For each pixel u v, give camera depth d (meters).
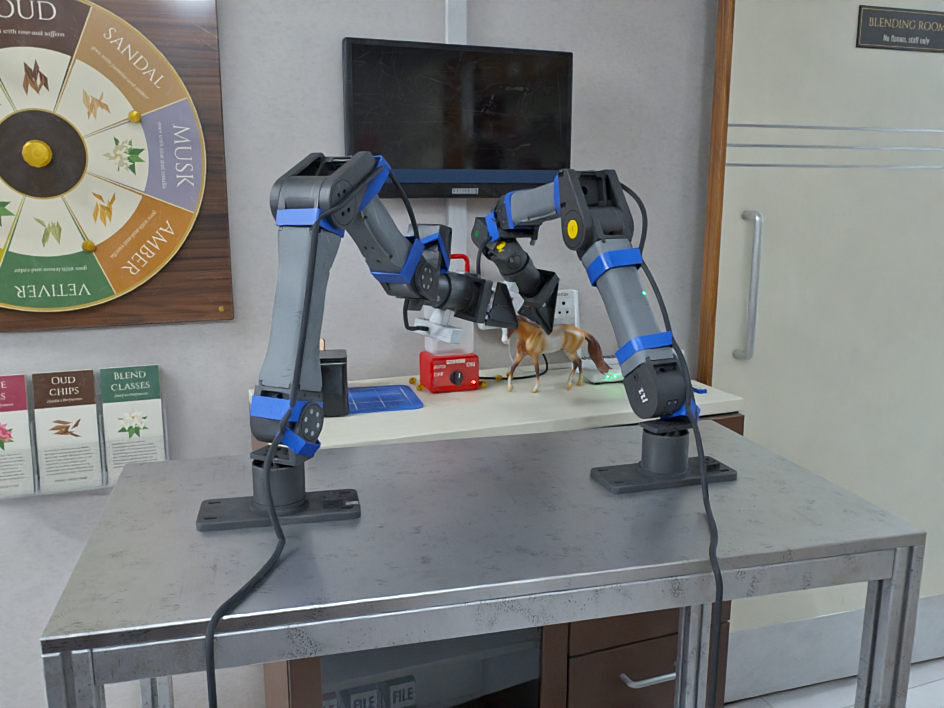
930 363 1.941
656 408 1.051
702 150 1.848
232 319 1.529
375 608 0.771
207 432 1.564
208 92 1.439
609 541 0.895
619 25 1.717
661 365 1.080
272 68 1.485
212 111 1.447
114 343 1.475
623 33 1.724
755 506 0.993
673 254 1.871
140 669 0.729
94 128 1.361
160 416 1.495
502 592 0.801
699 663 1.410
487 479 1.084
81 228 1.382
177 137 1.410
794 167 1.727
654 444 1.059
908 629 0.942
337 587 0.791
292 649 0.761
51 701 0.712
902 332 1.898
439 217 1.652
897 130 1.786
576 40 1.688
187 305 1.493
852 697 1.994
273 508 0.860
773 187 1.721
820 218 1.771
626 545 0.885
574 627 1.457
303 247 0.947
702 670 1.412
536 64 1.601
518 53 1.584
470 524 0.939
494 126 1.593
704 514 0.969
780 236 1.749
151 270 1.434
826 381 1.859
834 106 1.728
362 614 0.769
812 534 0.913
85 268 1.396
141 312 1.467
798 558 0.883
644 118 1.779
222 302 1.514
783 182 1.726
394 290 1.189
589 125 1.735
